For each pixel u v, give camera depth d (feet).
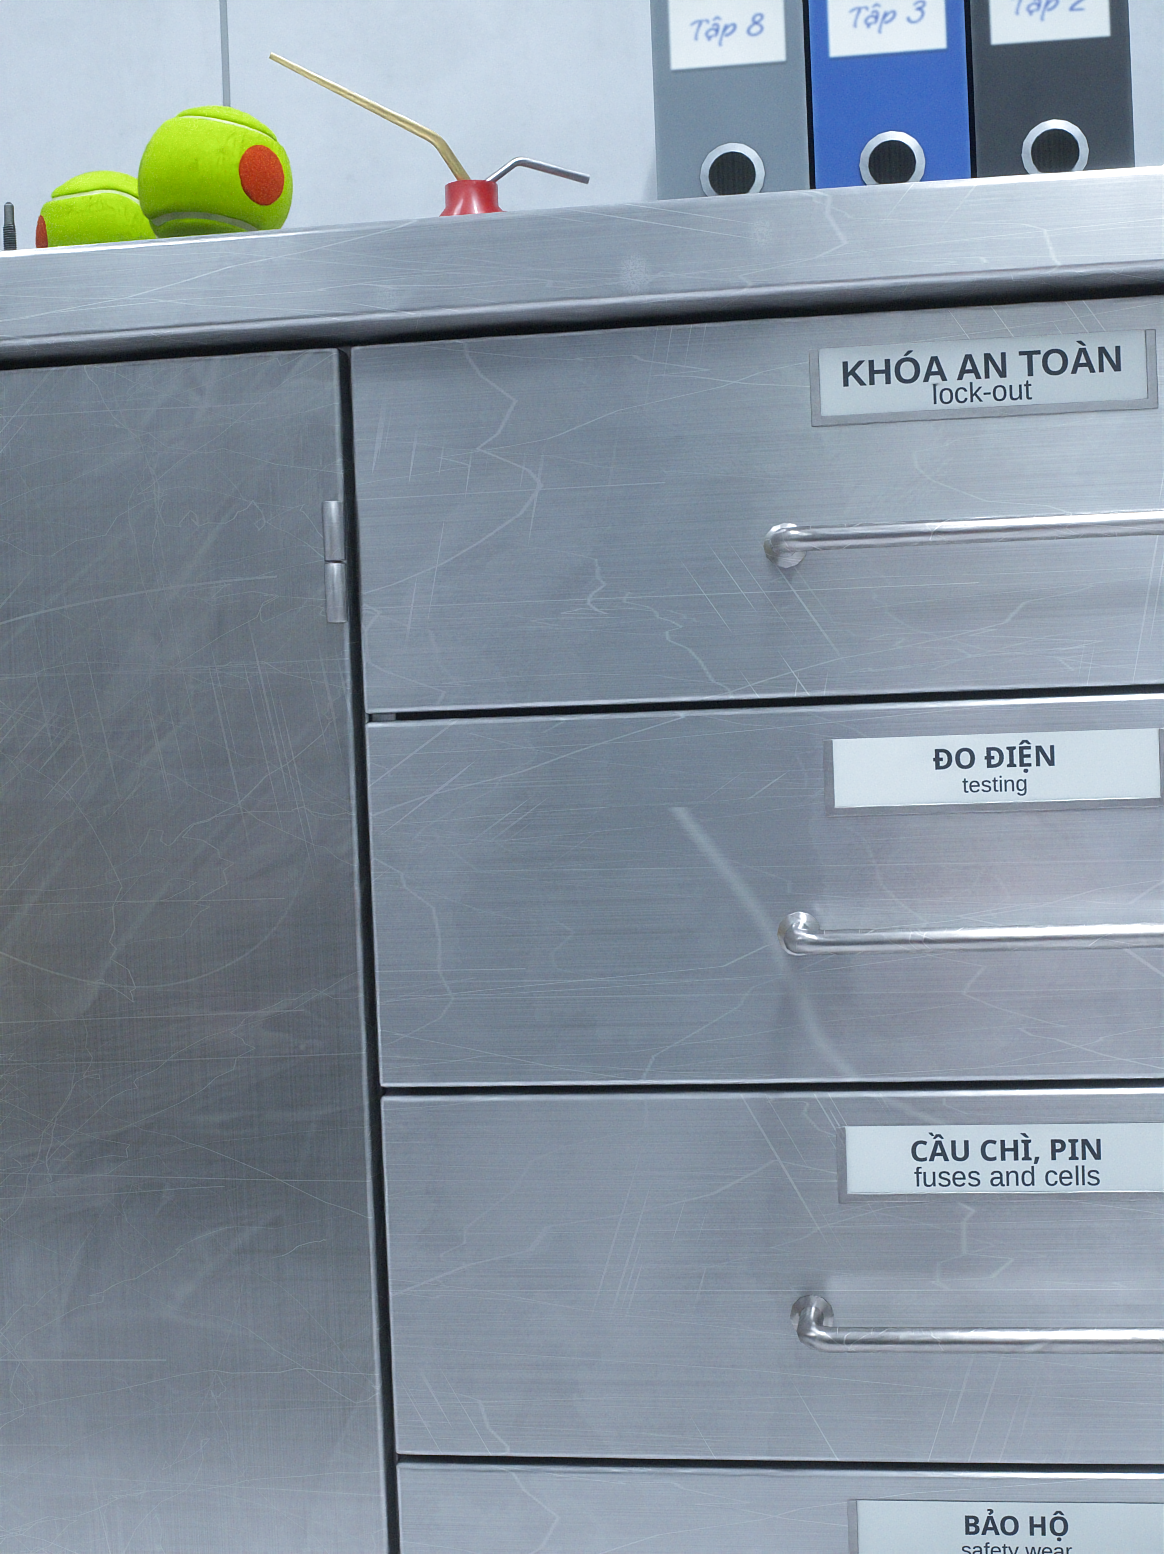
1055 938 2.759
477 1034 3.011
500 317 2.920
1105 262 2.749
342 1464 3.062
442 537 2.994
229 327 2.934
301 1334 3.065
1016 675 2.881
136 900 3.081
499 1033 3.006
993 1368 2.916
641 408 2.946
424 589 3.001
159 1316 3.097
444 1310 3.031
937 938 2.783
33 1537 3.139
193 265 2.935
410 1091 3.064
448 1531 3.042
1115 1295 2.888
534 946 2.994
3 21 5.040
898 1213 2.929
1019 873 2.889
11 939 3.112
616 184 4.831
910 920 2.913
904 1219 2.928
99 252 2.955
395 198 4.909
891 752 2.908
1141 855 2.863
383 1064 3.033
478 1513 3.034
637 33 4.812
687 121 3.567
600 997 2.982
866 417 2.895
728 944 2.952
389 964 3.027
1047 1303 2.902
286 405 3.022
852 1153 2.934
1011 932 2.770
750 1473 2.973
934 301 2.917
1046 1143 2.893
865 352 2.895
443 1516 3.042
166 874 3.073
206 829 3.061
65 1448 3.126
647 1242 2.984
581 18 4.830
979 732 2.891
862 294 2.848
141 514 3.060
